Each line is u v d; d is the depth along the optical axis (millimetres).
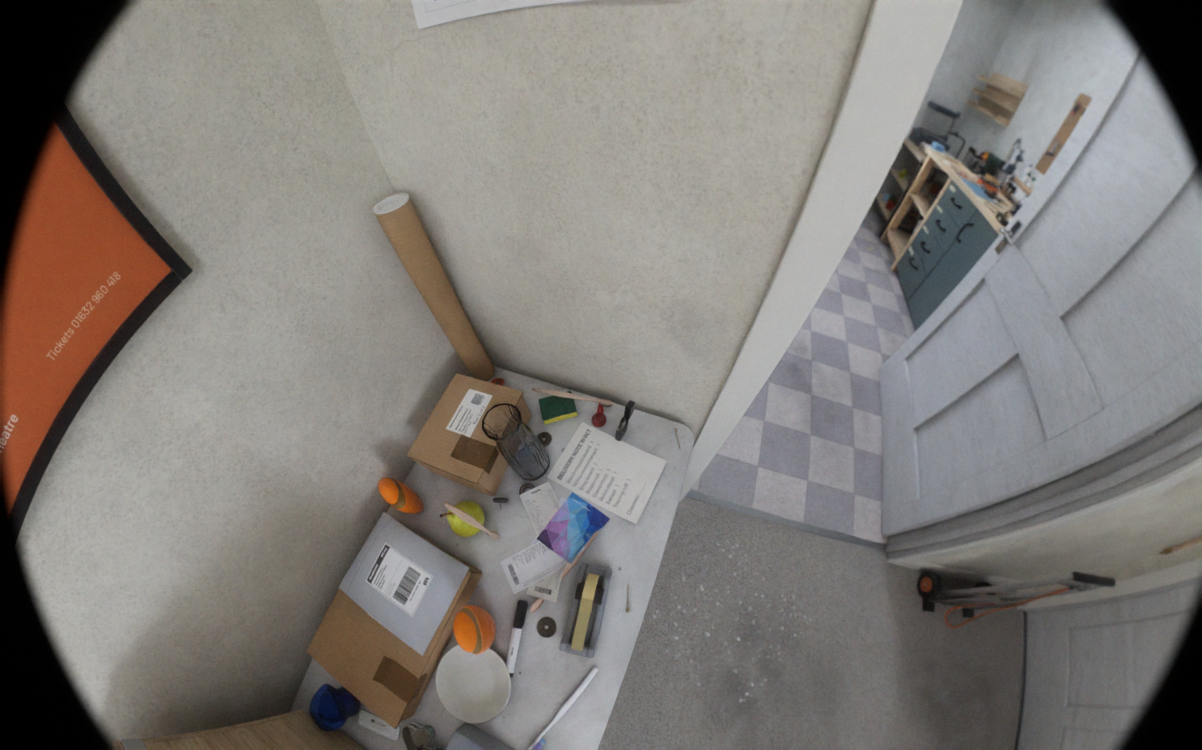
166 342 211
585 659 477
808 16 164
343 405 482
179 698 188
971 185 1390
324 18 224
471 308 669
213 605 275
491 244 494
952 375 1072
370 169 397
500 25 230
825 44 176
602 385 748
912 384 1344
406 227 431
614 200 368
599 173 345
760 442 1478
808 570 1160
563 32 227
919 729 750
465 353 687
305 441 422
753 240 349
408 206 418
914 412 1257
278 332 346
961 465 899
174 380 226
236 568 317
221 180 218
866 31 151
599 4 201
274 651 370
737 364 513
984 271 952
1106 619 497
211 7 113
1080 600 629
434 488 642
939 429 1073
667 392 678
